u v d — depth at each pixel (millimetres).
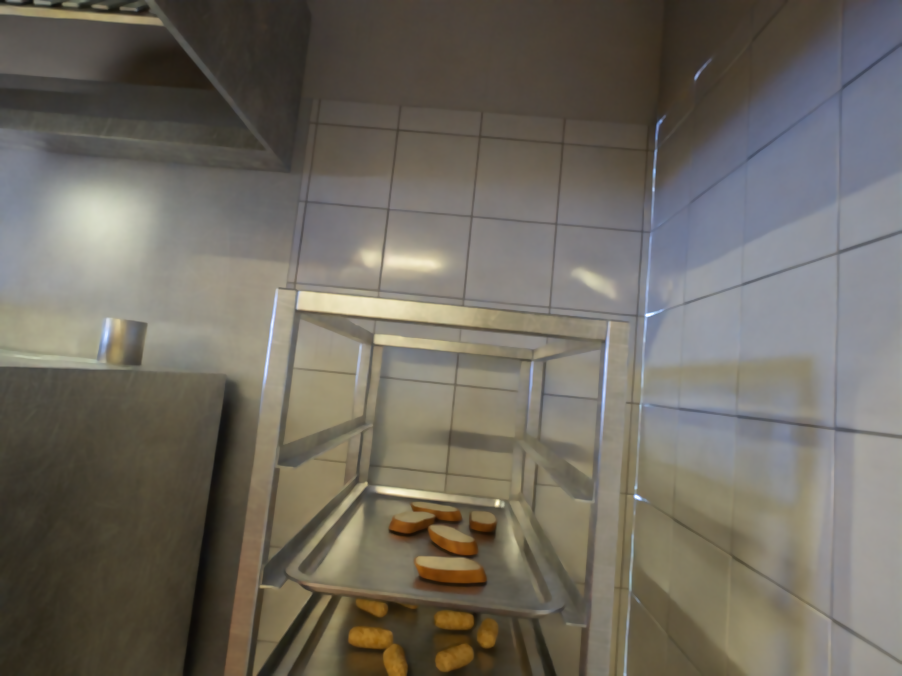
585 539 1153
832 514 571
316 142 1281
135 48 1326
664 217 1149
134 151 1236
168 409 941
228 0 891
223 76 899
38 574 672
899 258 515
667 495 993
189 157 1238
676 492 956
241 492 1190
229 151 1177
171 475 974
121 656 872
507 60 1288
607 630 529
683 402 963
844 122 611
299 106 1293
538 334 566
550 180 1250
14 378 605
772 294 720
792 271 681
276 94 1138
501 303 1222
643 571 1071
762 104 793
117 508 822
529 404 1088
